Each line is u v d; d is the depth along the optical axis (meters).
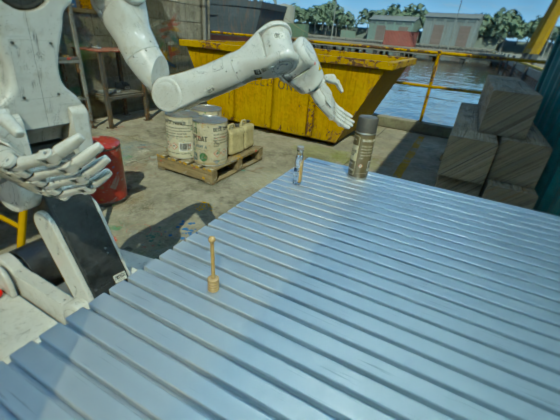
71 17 3.324
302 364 0.471
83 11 3.748
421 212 0.924
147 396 0.415
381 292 0.617
